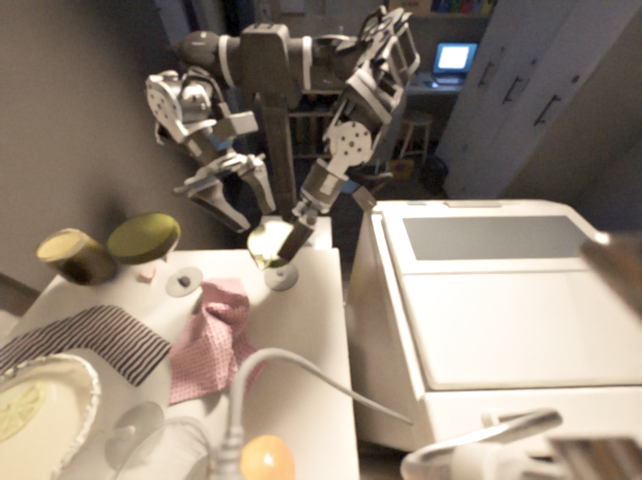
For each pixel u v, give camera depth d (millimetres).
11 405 208
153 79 295
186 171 1034
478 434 209
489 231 534
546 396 323
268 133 668
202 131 318
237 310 395
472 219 560
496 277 455
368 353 675
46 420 201
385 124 335
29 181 465
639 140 1169
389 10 1631
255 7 1771
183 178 1010
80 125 568
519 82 1272
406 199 2034
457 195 1841
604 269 62
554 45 1084
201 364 355
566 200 1478
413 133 2372
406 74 373
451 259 481
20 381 220
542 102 1145
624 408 315
